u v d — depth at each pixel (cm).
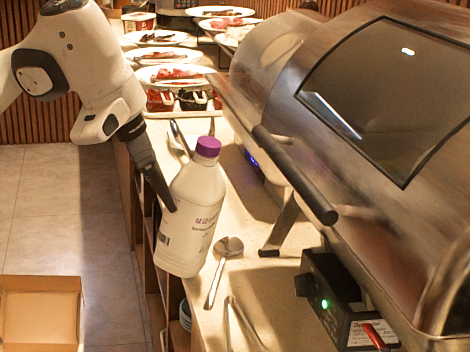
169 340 186.9
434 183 59.4
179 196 101.2
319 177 81.0
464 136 59.3
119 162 363.3
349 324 81.9
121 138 95.8
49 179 390.0
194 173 99.7
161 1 323.8
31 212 348.3
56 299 228.6
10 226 333.2
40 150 435.9
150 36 293.8
